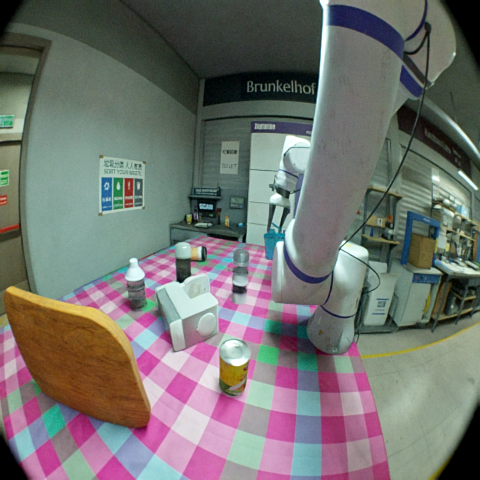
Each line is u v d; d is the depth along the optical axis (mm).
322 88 178
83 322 152
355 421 205
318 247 313
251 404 310
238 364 314
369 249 1960
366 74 109
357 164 183
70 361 147
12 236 753
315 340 473
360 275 393
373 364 1100
